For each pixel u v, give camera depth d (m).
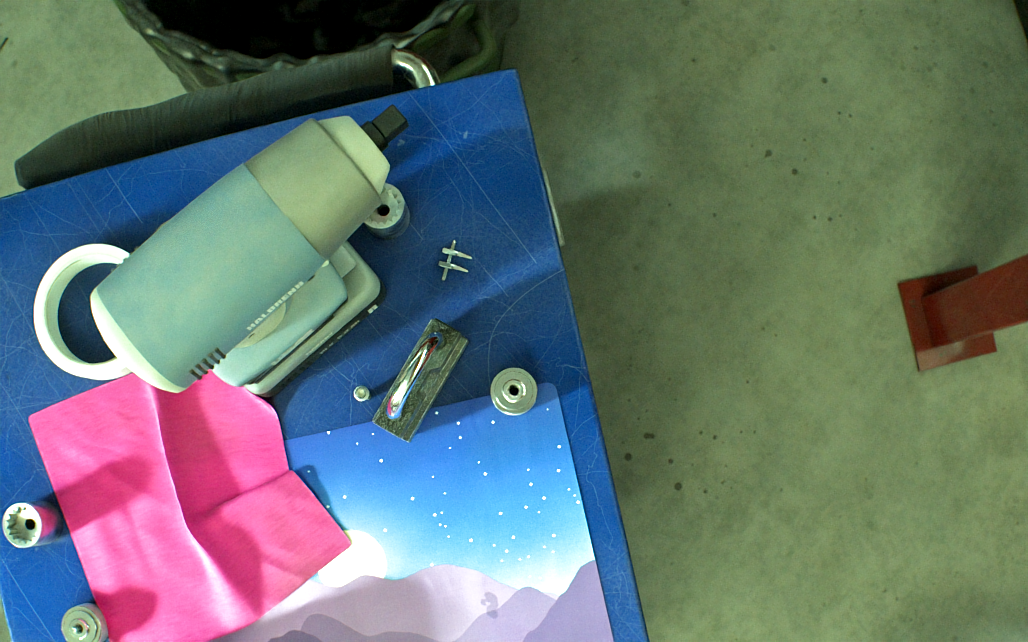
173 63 1.258
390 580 0.829
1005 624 1.753
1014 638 1.751
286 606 0.827
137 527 0.831
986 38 1.845
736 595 1.762
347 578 0.829
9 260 0.853
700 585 1.763
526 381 0.818
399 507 0.834
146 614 0.825
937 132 1.830
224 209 0.604
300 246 0.612
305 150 0.612
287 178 0.608
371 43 1.202
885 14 1.849
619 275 1.808
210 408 0.840
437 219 0.854
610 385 1.793
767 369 1.794
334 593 0.828
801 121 1.831
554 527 0.832
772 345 1.798
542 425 0.839
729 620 1.758
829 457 1.781
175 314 0.597
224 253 0.600
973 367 1.793
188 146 0.861
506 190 0.856
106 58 1.846
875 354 1.796
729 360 1.796
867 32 1.846
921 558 1.765
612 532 0.832
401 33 1.204
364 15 1.768
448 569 0.829
